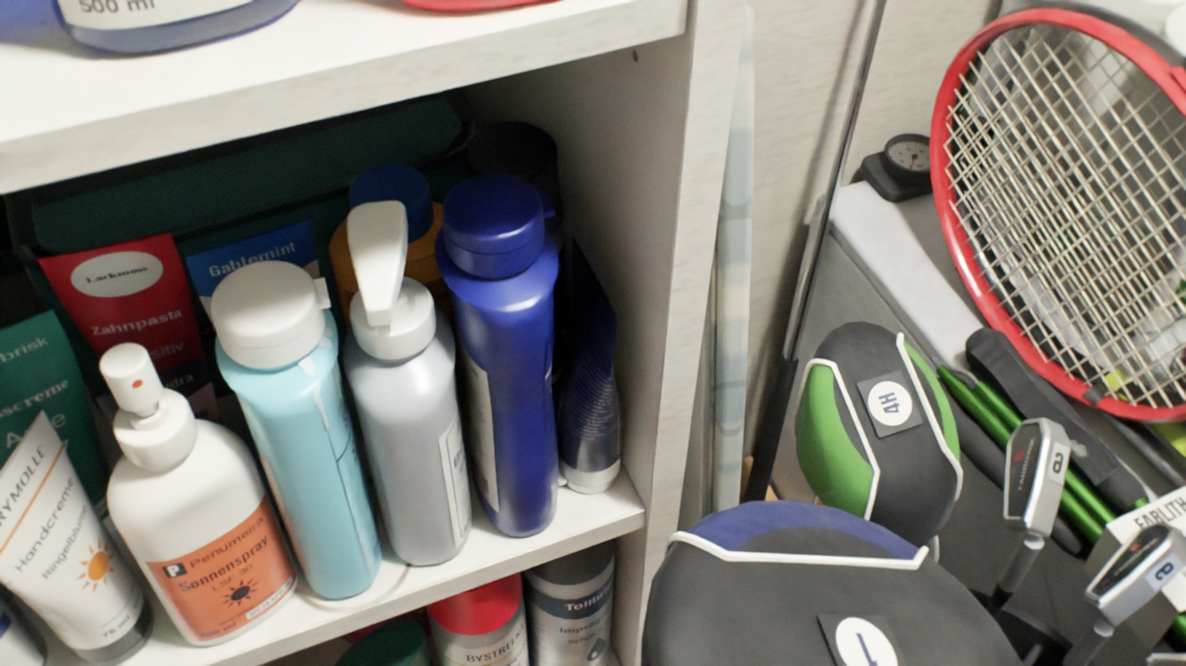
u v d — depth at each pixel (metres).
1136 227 0.833
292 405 0.435
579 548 0.592
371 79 0.334
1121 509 0.799
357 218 0.431
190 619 0.510
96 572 0.486
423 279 0.530
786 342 1.227
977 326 0.958
